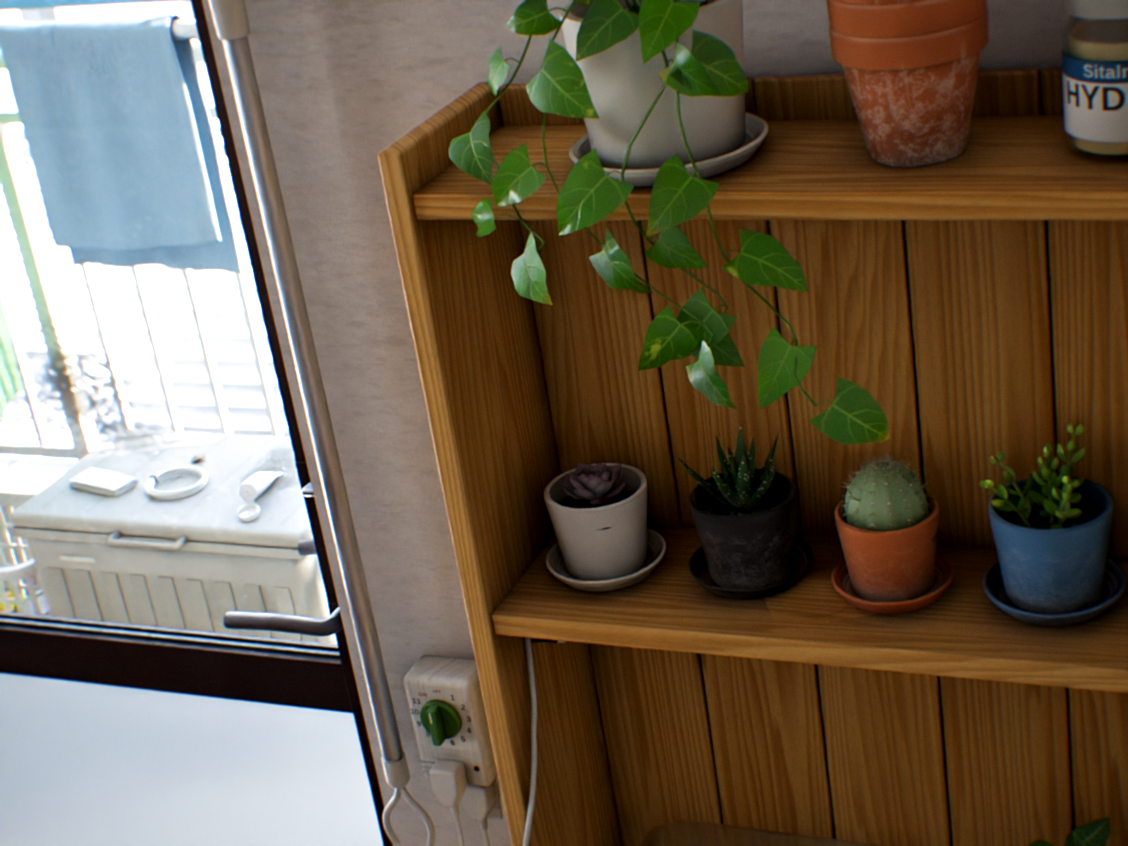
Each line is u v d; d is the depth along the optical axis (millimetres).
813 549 1437
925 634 1313
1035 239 1290
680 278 1403
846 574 1382
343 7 1432
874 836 1562
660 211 1149
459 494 1374
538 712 1503
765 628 1348
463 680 1623
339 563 1675
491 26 1394
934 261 1324
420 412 1571
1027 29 1253
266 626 1870
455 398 1354
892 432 1394
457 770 1647
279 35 1463
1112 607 1311
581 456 1504
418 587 1654
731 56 1147
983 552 1400
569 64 1157
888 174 1188
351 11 1431
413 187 1286
